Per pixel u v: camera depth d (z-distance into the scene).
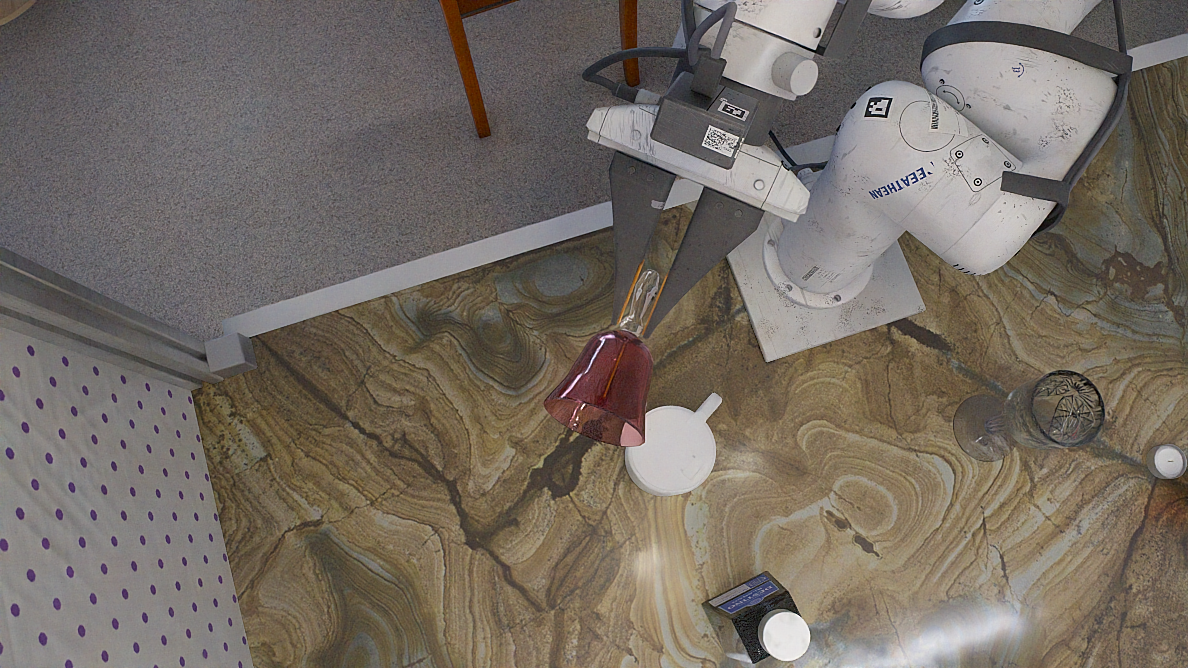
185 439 0.840
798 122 1.827
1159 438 0.877
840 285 0.866
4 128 1.829
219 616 0.791
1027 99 0.615
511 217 1.779
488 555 0.852
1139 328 0.904
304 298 0.914
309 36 1.875
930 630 0.835
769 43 0.410
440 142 1.817
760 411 0.884
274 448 0.876
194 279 1.750
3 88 1.851
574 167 1.804
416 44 1.870
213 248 1.765
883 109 0.612
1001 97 0.624
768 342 0.890
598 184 1.795
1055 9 0.625
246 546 0.854
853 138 0.627
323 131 1.823
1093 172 0.944
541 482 0.868
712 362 0.896
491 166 1.804
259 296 1.741
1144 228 0.929
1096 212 0.934
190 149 1.815
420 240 1.768
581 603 0.842
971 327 0.904
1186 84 0.970
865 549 0.853
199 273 1.753
